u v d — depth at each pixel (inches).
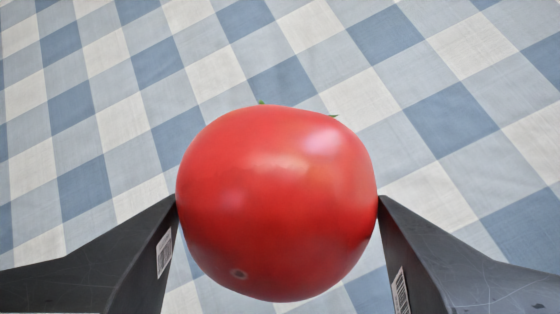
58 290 3.27
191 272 10.52
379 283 9.25
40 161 13.54
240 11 14.10
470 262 3.71
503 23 11.25
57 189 12.85
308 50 12.61
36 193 13.00
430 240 4.12
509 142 9.83
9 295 3.22
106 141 13.17
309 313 9.36
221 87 12.88
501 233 9.03
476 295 3.25
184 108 12.91
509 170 9.56
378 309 9.02
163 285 4.60
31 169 13.50
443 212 9.54
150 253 4.12
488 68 10.79
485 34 11.25
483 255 3.84
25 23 17.10
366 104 11.28
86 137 13.47
